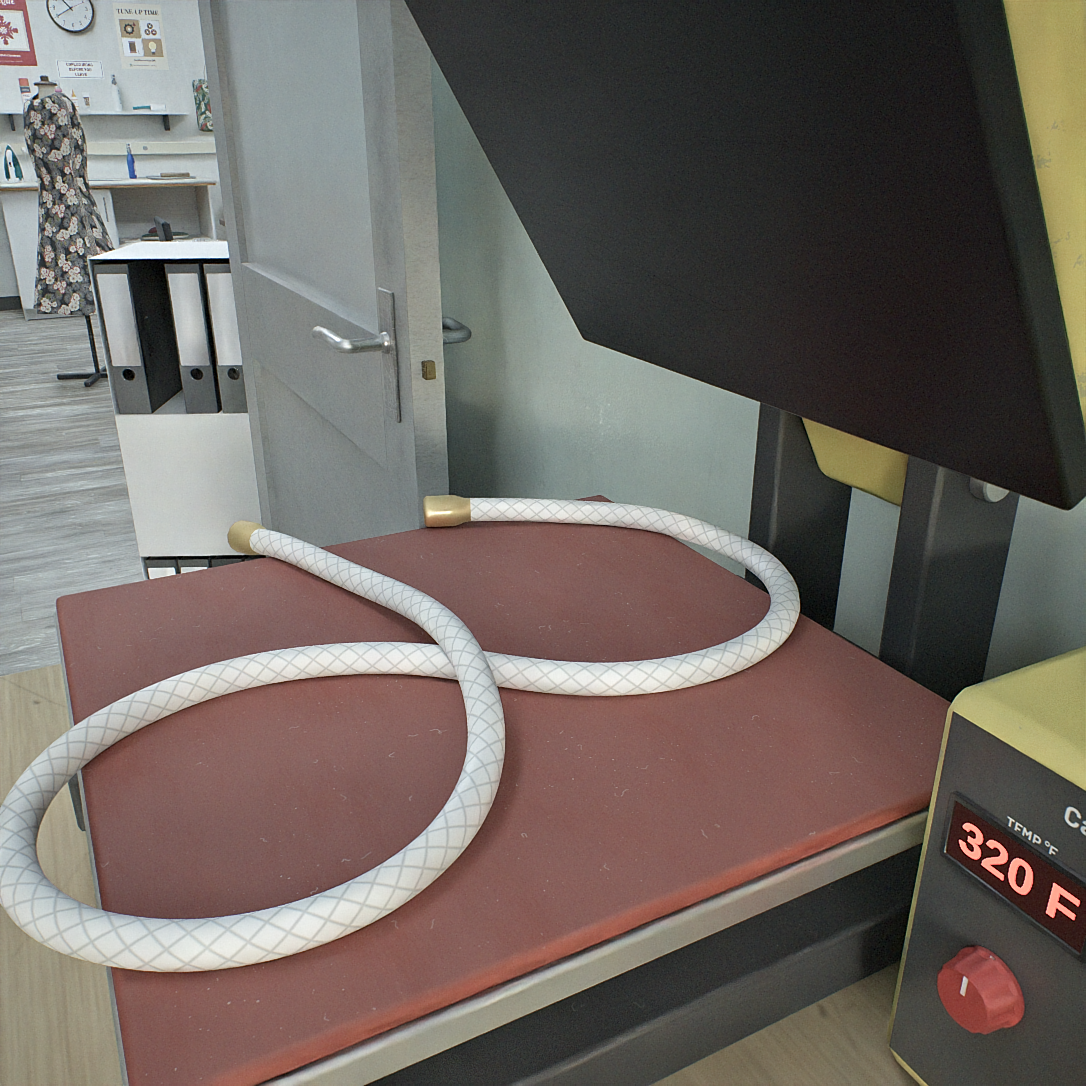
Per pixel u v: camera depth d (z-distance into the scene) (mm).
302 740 442
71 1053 448
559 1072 386
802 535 660
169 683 457
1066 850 326
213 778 416
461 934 336
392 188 1033
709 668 478
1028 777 334
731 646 489
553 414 1161
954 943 379
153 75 7172
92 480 3768
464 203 1273
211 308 2065
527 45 477
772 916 458
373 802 401
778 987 437
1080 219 319
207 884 358
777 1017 445
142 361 2105
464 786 381
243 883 359
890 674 495
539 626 542
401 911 346
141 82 7152
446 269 1367
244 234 1773
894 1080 435
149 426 2156
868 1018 466
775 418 620
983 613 574
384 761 427
